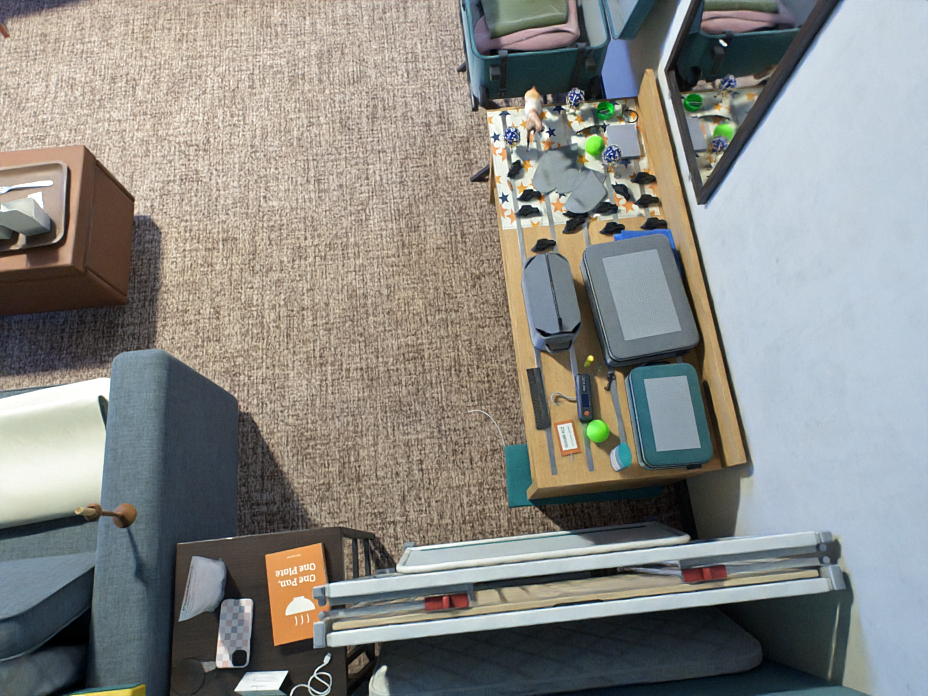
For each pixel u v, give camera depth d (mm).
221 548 1596
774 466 1481
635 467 1694
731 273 1604
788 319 1354
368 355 2344
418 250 2481
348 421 2266
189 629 1537
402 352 2347
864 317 1104
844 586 1209
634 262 1783
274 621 1517
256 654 1518
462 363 2332
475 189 2567
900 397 1034
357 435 2249
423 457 2222
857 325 1125
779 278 1374
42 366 2341
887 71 990
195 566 1436
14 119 2695
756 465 1572
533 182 1972
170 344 2365
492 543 2023
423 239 2496
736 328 1607
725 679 1442
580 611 1202
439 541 2132
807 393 1309
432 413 2273
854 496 1184
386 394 2296
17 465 1730
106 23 2858
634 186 1969
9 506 1686
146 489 1578
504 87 2029
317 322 2388
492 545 1987
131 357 1689
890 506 1085
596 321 1798
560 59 1950
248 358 2345
